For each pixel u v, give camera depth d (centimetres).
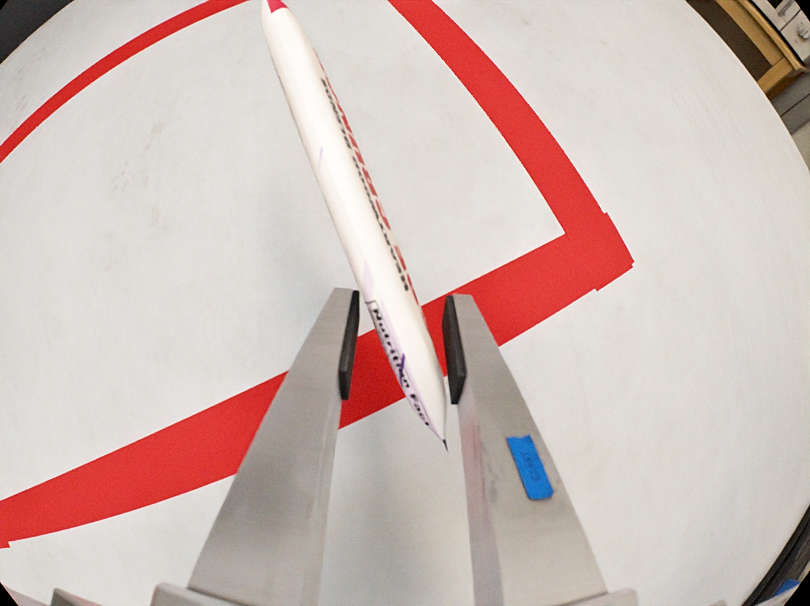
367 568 15.9
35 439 14.9
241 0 24.0
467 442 7.5
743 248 22.5
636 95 24.8
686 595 15.6
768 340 20.9
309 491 5.4
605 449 18.1
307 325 18.5
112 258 18.3
